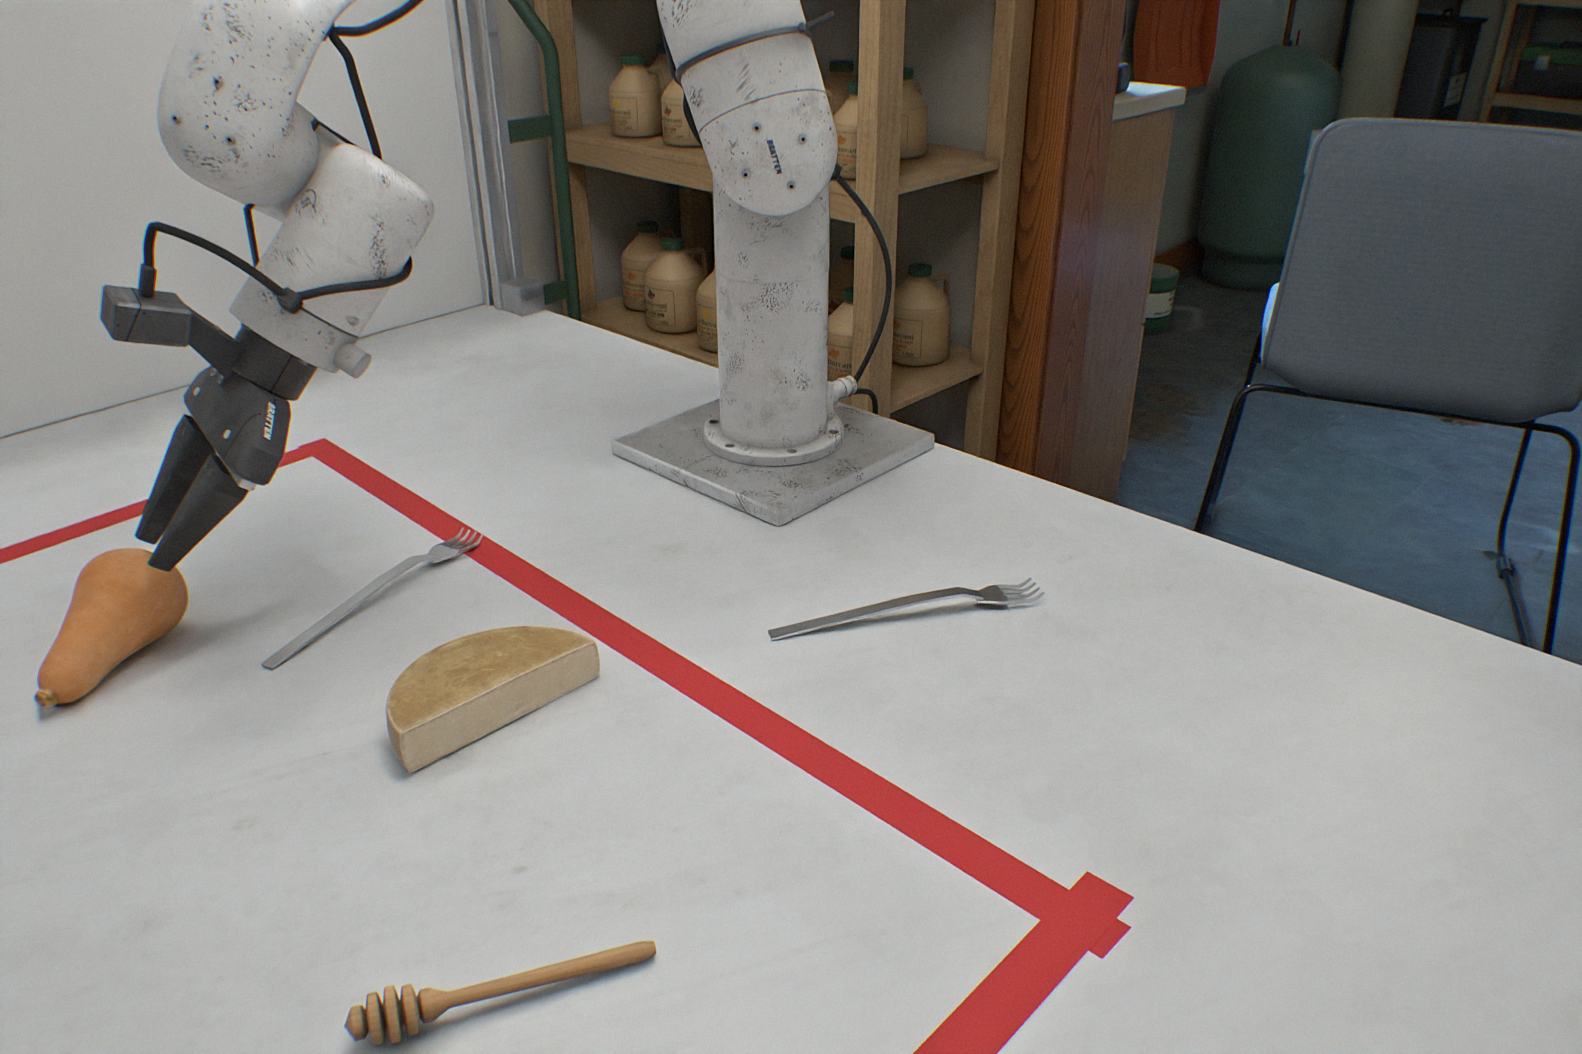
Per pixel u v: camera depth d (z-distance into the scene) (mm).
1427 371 1856
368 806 640
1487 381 1825
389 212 718
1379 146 1699
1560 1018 509
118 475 1017
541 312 1411
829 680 742
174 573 772
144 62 1078
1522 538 2496
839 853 607
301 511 953
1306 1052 497
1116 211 2232
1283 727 695
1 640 787
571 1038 508
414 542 905
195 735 695
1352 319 1861
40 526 933
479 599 831
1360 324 1860
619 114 2053
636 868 598
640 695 729
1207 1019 513
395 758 676
